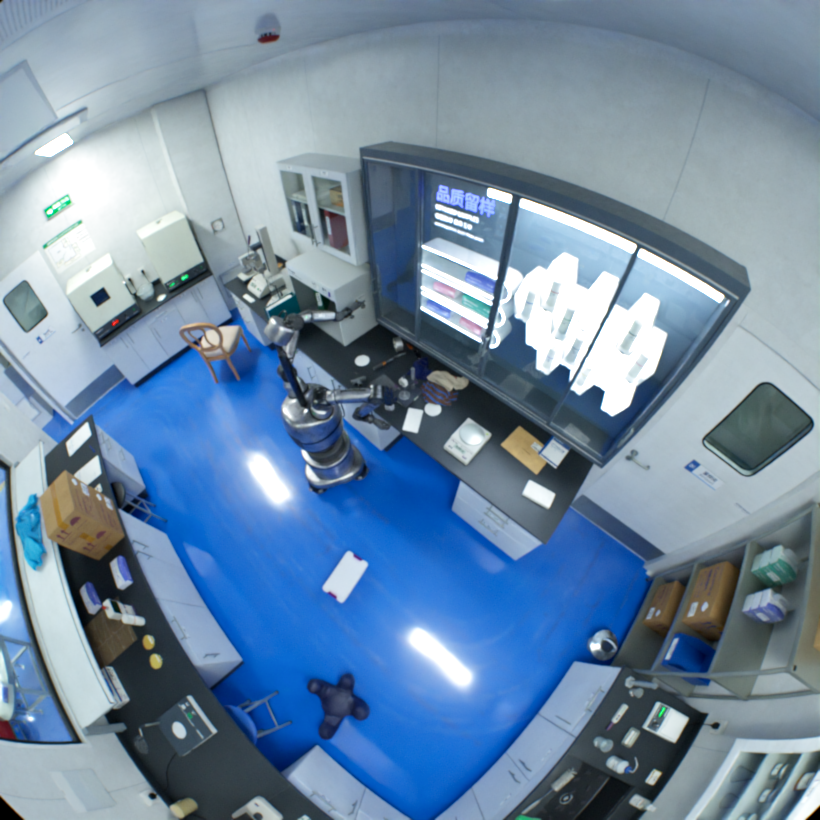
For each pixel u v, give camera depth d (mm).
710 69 456
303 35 969
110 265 2471
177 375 3569
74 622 934
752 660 820
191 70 1074
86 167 1950
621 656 1704
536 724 1451
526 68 885
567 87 851
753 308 851
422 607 2159
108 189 2309
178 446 2955
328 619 2087
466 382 2351
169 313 3318
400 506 2651
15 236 1635
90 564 1420
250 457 2908
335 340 2643
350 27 938
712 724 748
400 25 959
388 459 2920
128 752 715
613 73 704
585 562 2311
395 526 2546
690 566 1694
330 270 2324
